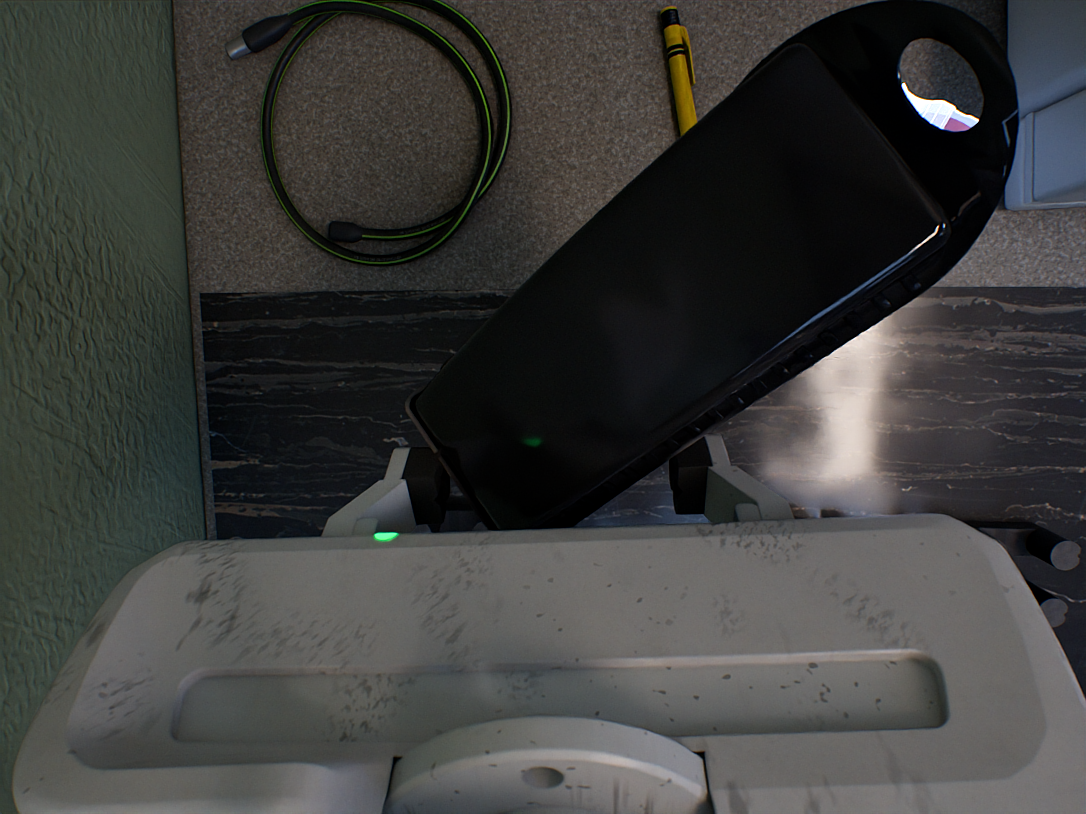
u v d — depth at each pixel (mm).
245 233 501
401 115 482
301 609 148
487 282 493
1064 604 449
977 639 131
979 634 131
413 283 497
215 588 155
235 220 500
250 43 470
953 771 111
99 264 420
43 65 374
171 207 492
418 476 197
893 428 484
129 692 131
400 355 503
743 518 172
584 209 481
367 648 139
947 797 108
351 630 143
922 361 477
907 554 149
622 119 471
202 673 138
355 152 487
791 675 130
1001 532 472
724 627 137
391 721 128
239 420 519
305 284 503
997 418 478
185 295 510
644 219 149
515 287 492
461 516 499
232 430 520
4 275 351
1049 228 460
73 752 116
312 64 481
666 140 471
